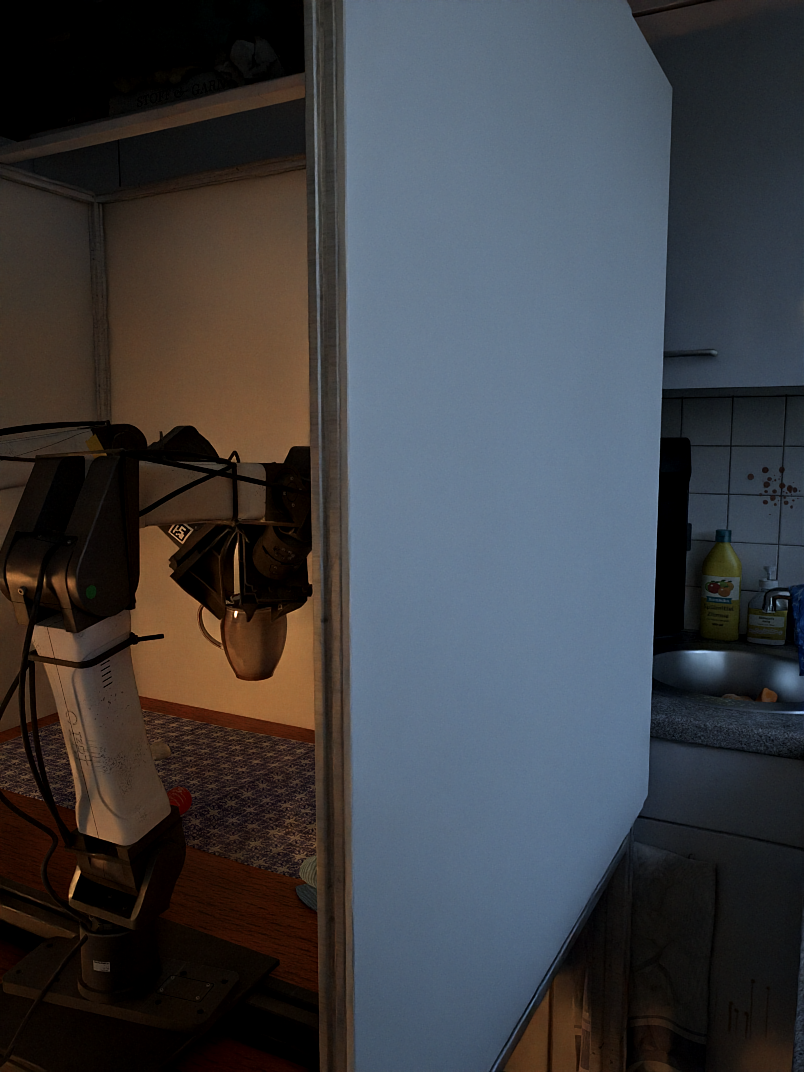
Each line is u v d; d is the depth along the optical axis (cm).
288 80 112.0
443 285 55.3
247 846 108.7
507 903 72.9
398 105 48.9
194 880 100.7
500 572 67.1
